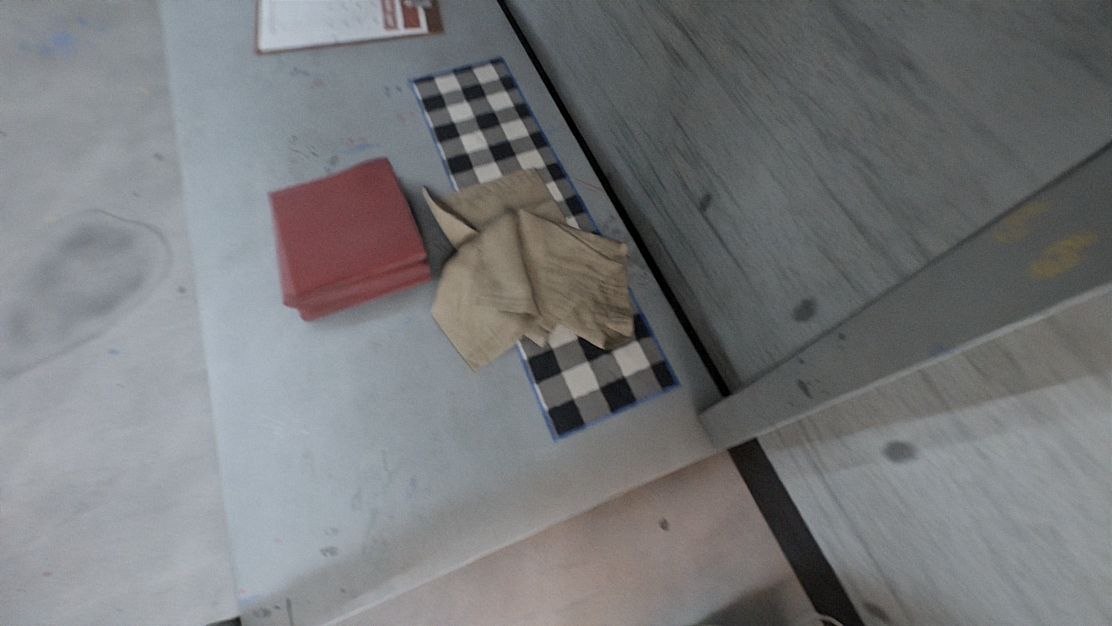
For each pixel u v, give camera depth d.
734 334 0.618
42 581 0.643
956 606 0.428
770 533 0.696
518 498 0.518
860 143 0.364
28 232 0.866
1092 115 0.241
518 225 0.653
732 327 0.617
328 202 0.604
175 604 0.637
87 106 0.995
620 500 0.708
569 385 0.571
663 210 0.683
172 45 0.792
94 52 1.062
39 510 0.679
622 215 0.814
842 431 0.490
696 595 0.660
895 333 0.272
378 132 0.727
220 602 0.639
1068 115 0.250
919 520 0.434
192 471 0.706
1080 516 0.308
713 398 0.571
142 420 0.735
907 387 0.399
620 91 0.683
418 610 0.643
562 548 0.679
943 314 0.242
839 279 0.427
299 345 0.582
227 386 0.558
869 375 0.299
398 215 0.596
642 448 0.544
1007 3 0.257
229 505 0.506
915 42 0.306
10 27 1.087
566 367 0.580
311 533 0.497
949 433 0.376
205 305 0.600
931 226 0.335
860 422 0.462
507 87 0.774
